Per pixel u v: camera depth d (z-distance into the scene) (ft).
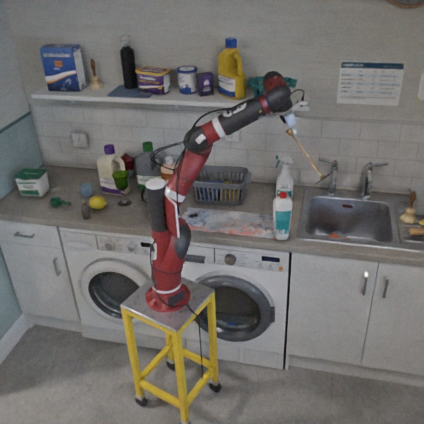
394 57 7.615
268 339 8.662
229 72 7.788
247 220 8.079
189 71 8.003
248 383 8.822
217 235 7.760
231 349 9.025
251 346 8.855
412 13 7.245
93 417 8.333
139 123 9.247
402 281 7.367
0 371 9.265
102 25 8.467
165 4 8.030
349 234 8.889
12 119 9.183
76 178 9.663
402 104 7.952
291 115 6.985
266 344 8.738
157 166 9.021
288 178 8.450
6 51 8.841
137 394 8.316
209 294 7.411
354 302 7.786
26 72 9.297
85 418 8.322
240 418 8.215
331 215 8.796
